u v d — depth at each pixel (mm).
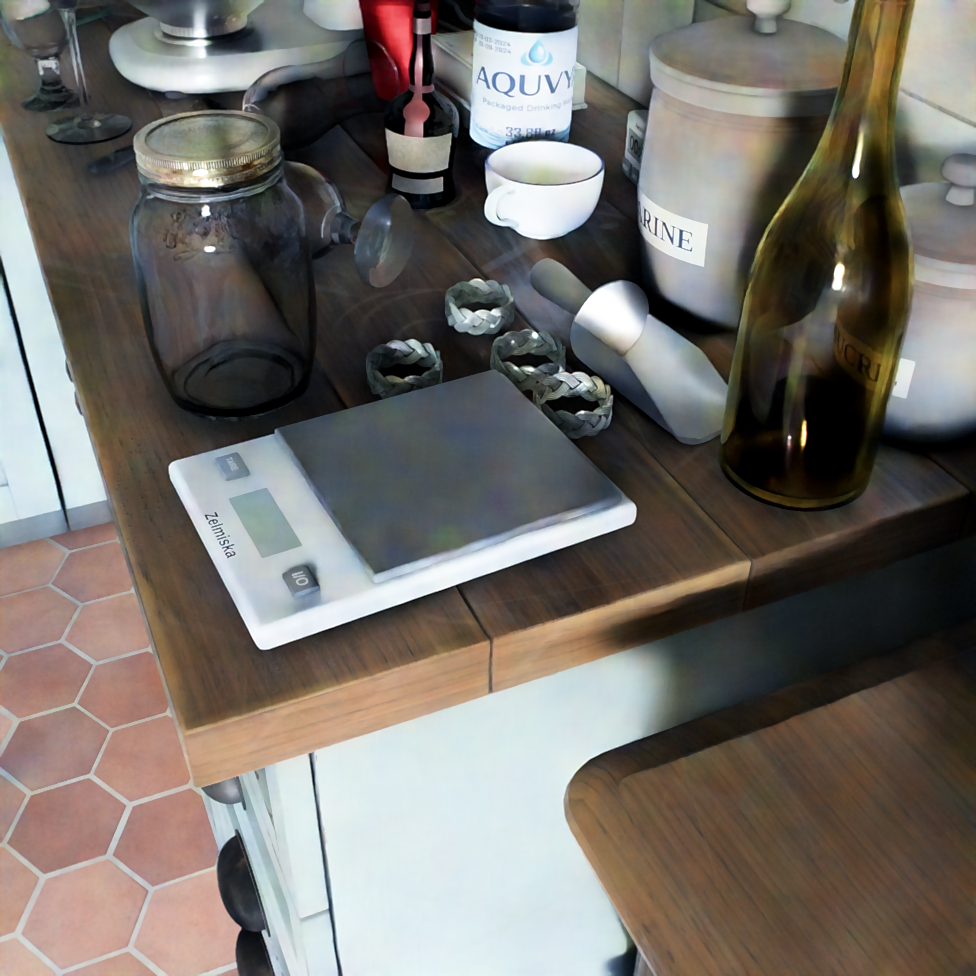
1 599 1921
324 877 646
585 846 479
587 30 1267
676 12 1103
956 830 472
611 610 609
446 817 656
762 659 697
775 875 455
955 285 650
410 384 750
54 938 1433
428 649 580
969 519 701
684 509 671
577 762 678
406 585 594
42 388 1814
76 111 1186
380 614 600
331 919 687
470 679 594
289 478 662
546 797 685
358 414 703
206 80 1205
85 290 877
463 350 810
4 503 1898
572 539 634
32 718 1718
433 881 687
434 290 880
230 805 1053
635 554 639
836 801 483
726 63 735
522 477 654
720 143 751
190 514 646
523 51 955
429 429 691
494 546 616
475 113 1012
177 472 666
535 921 761
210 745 545
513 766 655
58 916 1458
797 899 446
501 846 695
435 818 652
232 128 679
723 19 793
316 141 1120
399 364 795
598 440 725
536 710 634
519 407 710
